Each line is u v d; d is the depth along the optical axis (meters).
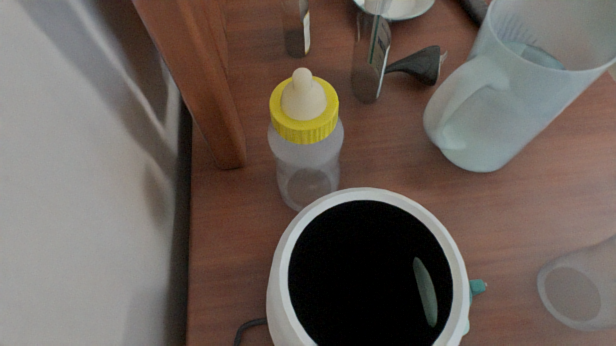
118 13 0.310
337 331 0.264
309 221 0.204
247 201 0.362
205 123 0.304
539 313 0.310
